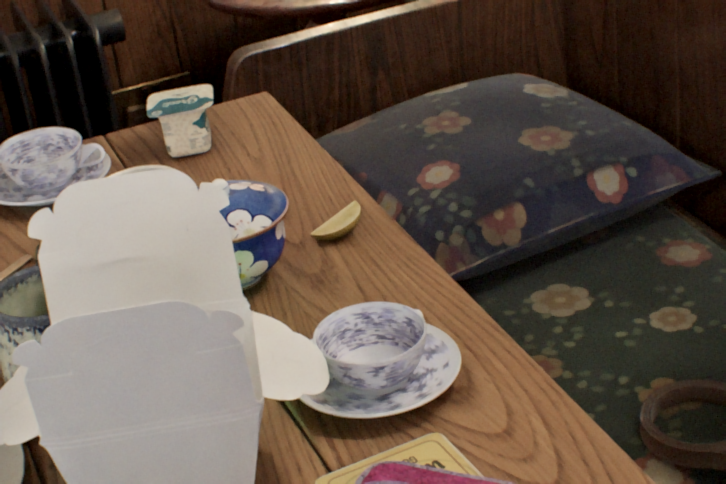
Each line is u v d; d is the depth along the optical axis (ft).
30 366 2.801
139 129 4.965
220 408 2.952
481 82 6.166
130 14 8.208
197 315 2.772
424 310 3.788
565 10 6.588
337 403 3.422
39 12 7.669
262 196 3.926
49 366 2.805
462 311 3.763
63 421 2.913
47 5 7.452
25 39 7.309
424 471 3.194
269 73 6.215
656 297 5.227
